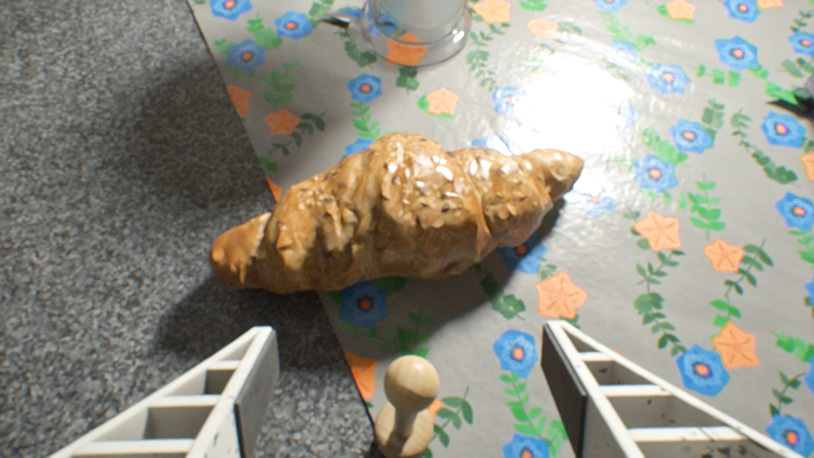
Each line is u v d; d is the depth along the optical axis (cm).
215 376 11.3
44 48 30.3
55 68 29.7
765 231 25.9
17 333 23.4
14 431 21.7
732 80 29.8
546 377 12.7
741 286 24.6
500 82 29.6
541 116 28.6
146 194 26.4
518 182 22.4
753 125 28.5
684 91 29.5
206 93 29.1
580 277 24.7
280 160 27.2
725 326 23.8
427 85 29.4
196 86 29.3
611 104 29.0
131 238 25.4
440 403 22.2
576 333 12.3
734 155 27.7
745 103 29.1
